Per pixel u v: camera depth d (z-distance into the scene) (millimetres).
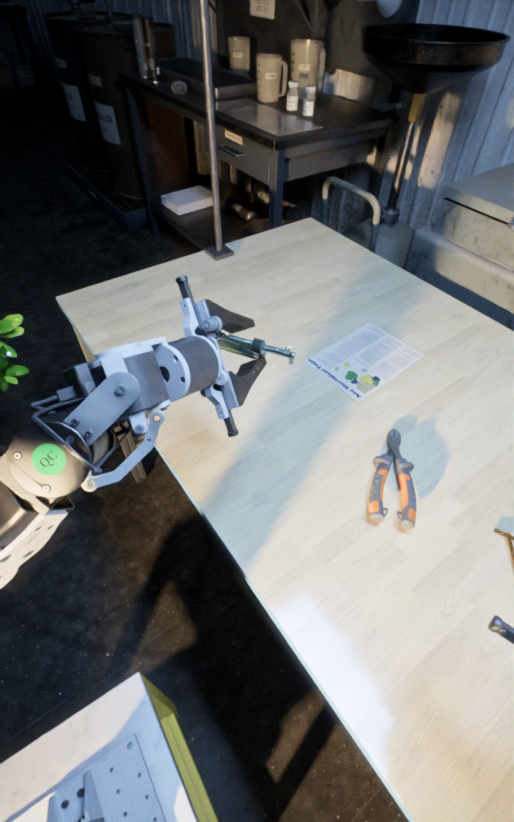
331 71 1943
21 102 5207
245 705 1106
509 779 421
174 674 1150
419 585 548
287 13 1946
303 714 1096
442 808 405
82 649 1186
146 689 738
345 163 1771
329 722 1085
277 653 1189
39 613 1247
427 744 438
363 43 1178
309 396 776
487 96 1474
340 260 1120
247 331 904
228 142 1706
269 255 1130
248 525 600
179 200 2572
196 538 1415
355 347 874
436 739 441
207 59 817
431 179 1774
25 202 3212
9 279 2476
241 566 560
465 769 425
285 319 936
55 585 1303
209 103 870
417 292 1022
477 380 814
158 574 1332
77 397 413
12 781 649
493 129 1493
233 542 582
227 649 1193
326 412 750
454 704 462
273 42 2086
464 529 603
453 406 766
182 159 2867
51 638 1203
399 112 1761
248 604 1276
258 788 997
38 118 4749
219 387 450
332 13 1755
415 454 691
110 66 2357
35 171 3650
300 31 1930
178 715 1052
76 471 330
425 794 412
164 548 1390
